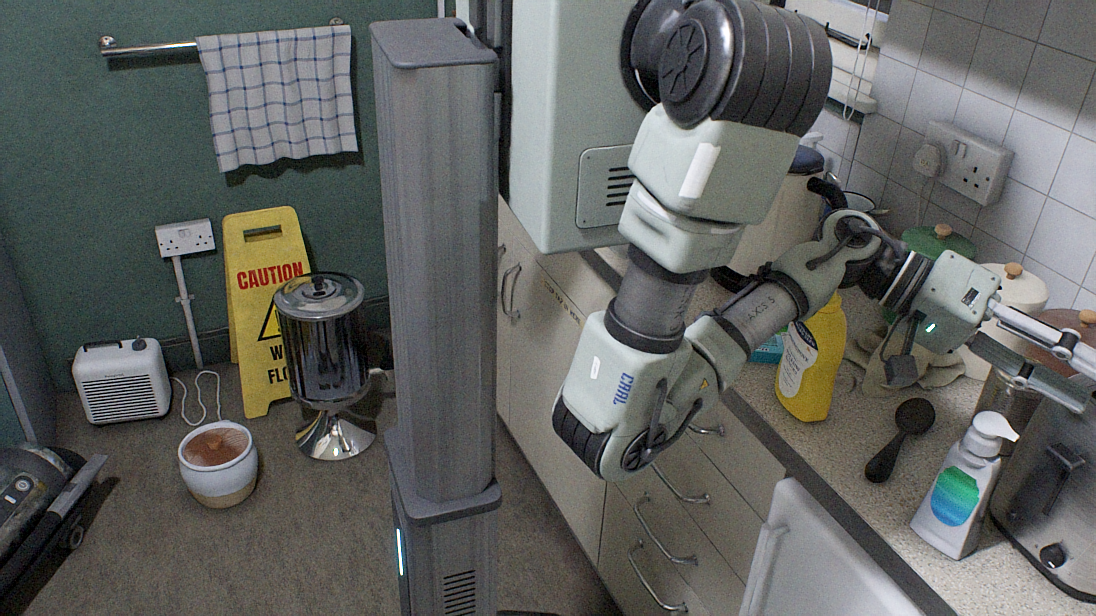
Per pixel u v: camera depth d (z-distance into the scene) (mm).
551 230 737
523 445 2164
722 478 1313
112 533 2090
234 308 2350
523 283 1934
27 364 2194
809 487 1076
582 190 724
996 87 1306
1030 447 921
